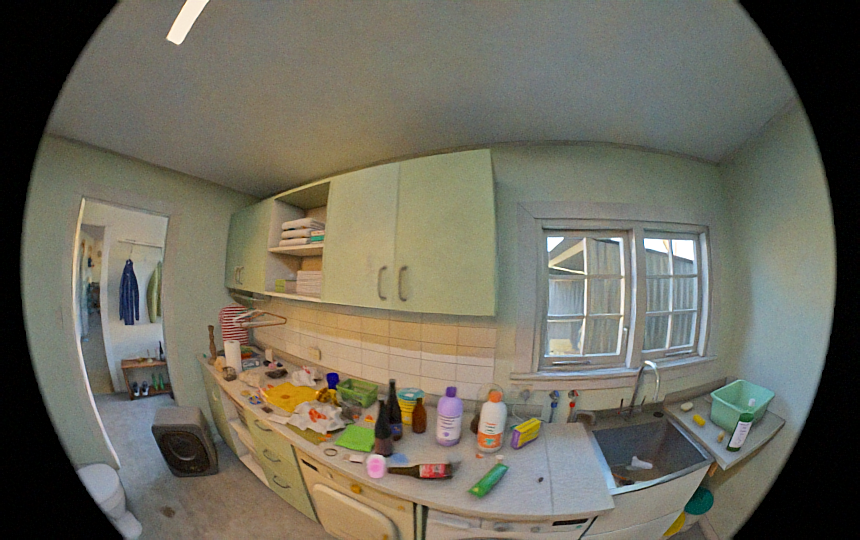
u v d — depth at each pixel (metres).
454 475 0.599
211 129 0.756
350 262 1.019
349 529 0.577
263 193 1.783
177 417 0.745
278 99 0.721
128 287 1.122
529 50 0.513
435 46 0.553
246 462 0.984
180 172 1.035
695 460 0.249
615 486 0.364
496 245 0.887
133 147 0.504
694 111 0.402
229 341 1.161
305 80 0.651
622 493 0.320
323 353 1.453
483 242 0.824
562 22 0.357
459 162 0.880
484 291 0.809
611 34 0.320
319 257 1.502
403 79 0.718
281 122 0.887
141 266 1.355
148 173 0.756
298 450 0.725
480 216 0.835
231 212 1.597
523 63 0.580
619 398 0.816
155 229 1.541
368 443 0.748
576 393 0.854
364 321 1.350
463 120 0.979
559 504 0.375
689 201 0.725
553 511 0.355
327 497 0.623
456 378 1.133
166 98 0.389
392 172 0.984
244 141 0.962
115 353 0.806
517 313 1.050
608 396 0.843
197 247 1.291
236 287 1.429
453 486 0.542
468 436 0.851
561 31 0.394
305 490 0.719
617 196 0.915
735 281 0.539
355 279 1.002
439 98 0.832
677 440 0.428
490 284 0.804
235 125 0.801
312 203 1.462
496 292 0.891
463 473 0.608
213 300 1.435
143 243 1.289
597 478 0.428
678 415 0.533
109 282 0.865
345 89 0.747
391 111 0.921
